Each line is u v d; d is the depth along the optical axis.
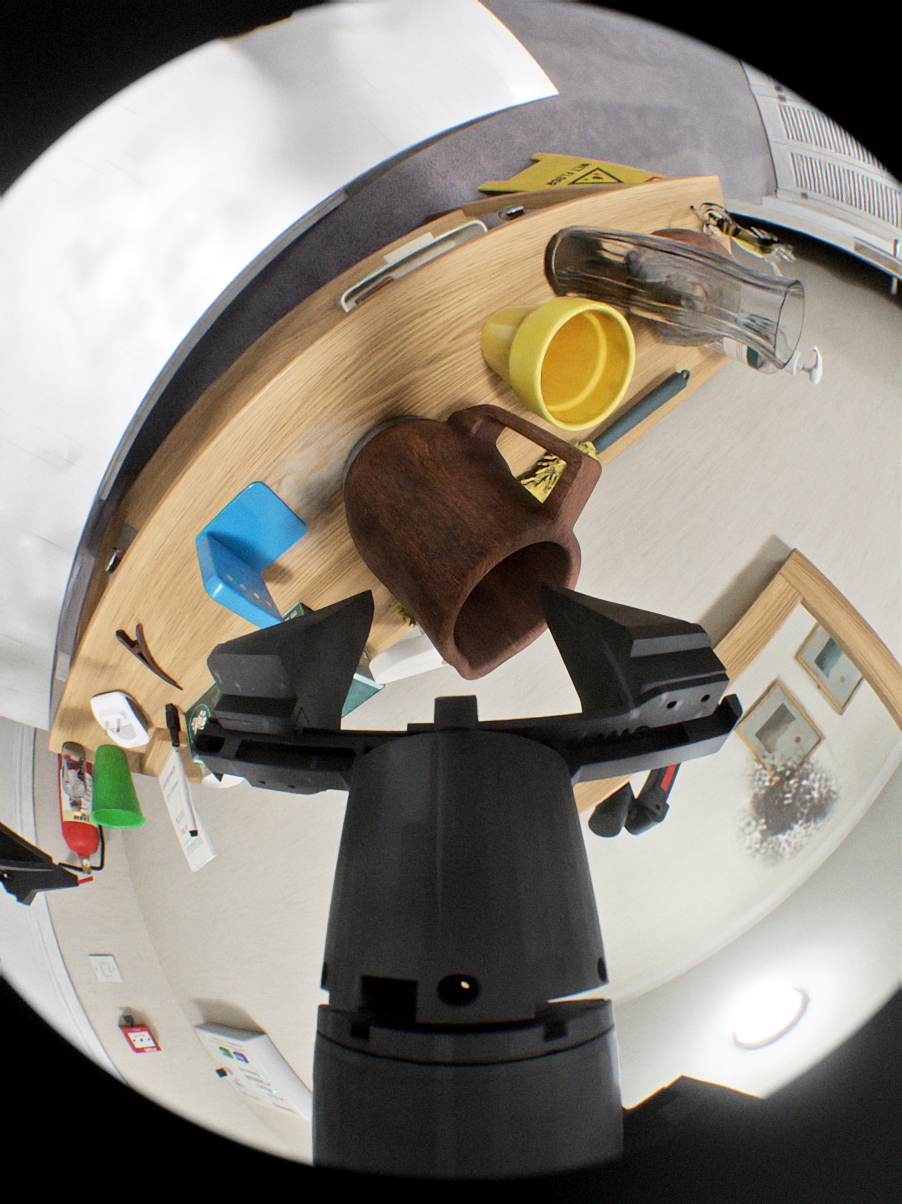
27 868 0.062
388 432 0.254
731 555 0.367
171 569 0.260
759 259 0.545
